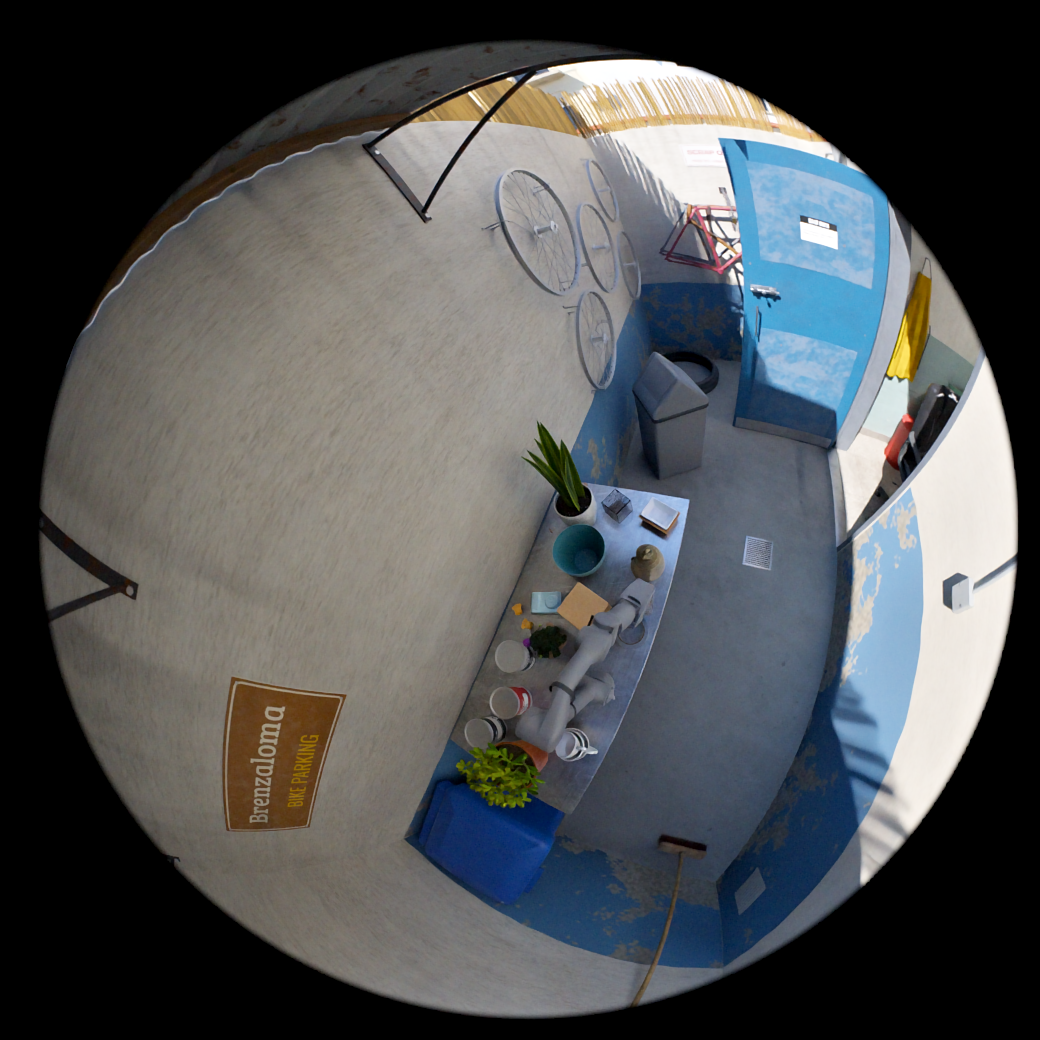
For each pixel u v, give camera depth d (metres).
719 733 1.101
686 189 0.831
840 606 0.970
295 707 0.421
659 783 1.101
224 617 0.303
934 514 0.295
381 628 0.622
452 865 0.592
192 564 0.249
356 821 0.536
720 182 0.633
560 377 1.075
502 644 0.891
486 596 0.966
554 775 0.717
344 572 0.521
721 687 1.220
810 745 0.717
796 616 1.160
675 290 1.739
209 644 0.271
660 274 1.662
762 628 1.244
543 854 0.562
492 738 0.769
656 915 0.376
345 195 0.227
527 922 0.386
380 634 0.621
